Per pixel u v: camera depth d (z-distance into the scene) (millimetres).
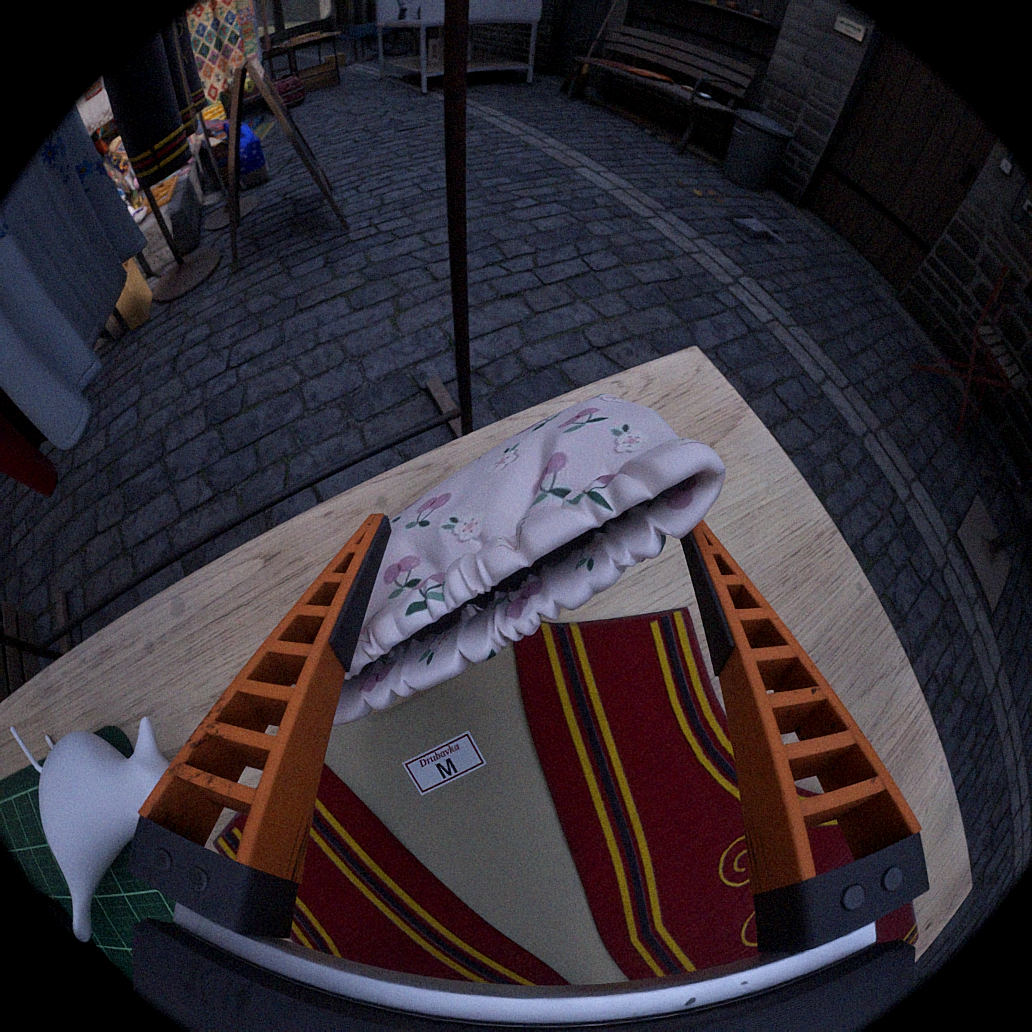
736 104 1862
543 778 213
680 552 270
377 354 1252
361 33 3195
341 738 212
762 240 1757
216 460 1084
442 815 201
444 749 215
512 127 2129
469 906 180
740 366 1350
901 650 251
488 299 1371
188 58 179
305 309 1332
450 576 100
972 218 1013
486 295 1377
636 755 217
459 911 176
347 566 103
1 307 132
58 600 827
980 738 866
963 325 1449
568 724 222
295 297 1354
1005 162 547
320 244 1487
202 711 208
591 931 176
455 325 743
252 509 855
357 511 265
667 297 1457
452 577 99
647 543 95
